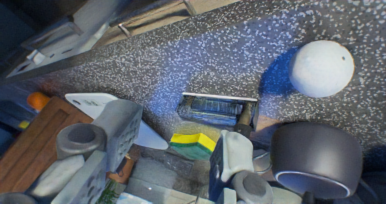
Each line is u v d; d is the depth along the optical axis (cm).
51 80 43.6
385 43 14.9
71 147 5.8
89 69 33.6
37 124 47.6
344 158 20.9
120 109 7.6
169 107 35.1
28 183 45.7
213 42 20.2
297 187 23.6
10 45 176.7
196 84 26.9
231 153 7.4
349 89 19.3
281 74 20.6
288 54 18.4
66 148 5.7
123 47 28.2
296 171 21.9
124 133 7.2
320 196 23.4
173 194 83.1
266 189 6.4
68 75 38.5
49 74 41.2
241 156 7.4
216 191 7.2
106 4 75.5
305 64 14.7
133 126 7.8
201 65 23.5
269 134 30.9
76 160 5.5
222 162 7.1
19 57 120.5
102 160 5.9
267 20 16.5
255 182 6.4
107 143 6.7
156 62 26.0
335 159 20.9
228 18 18.9
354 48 15.9
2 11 173.1
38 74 44.9
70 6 158.7
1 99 77.5
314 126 22.8
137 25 45.1
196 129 38.8
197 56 22.6
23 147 45.4
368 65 16.7
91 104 41.7
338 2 13.7
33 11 179.9
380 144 24.3
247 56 20.2
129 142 8.0
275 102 24.5
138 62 27.3
